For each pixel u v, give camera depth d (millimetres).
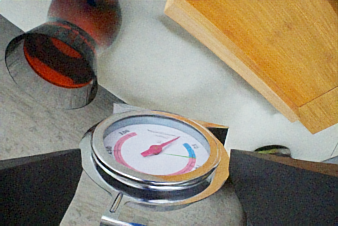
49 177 75
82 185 323
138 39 244
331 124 278
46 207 72
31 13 230
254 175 82
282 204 65
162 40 242
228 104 300
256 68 224
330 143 335
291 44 206
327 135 321
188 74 272
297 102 259
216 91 286
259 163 79
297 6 178
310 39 199
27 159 69
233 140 355
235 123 325
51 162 76
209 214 482
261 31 202
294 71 228
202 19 194
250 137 345
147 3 213
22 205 60
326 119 273
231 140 355
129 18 227
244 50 219
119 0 214
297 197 59
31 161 66
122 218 344
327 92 242
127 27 235
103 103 406
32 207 65
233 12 193
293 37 200
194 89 288
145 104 318
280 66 226
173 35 236
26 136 292
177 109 318
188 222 433
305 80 234
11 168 56
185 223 427
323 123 279
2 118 277
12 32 327
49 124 323
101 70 282
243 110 304
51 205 75
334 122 275
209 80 274
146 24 230
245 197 88
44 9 226
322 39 196
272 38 205
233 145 365
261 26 198
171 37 238
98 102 399
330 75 224
